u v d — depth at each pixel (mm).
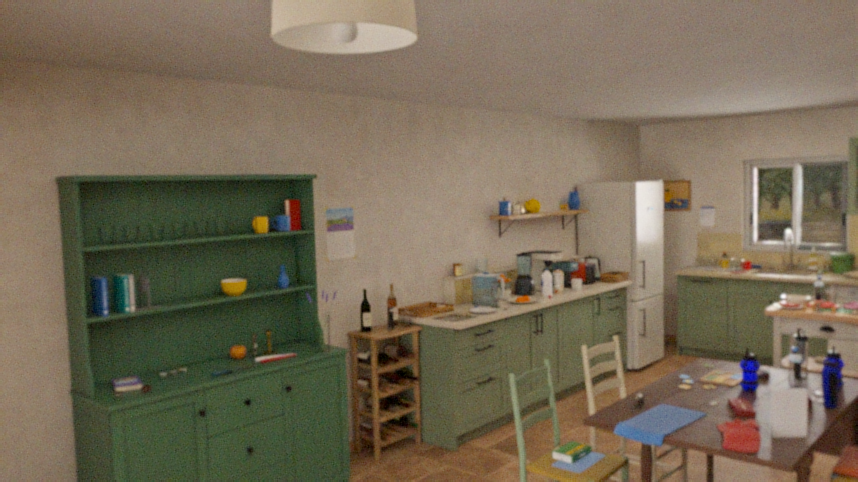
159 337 3846
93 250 3397
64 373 3511
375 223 5069
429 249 5508
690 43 3379
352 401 4948
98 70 3595
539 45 3322
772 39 3340
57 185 3463
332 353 4187
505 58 3633
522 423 3534
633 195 6673
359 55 3439
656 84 4760
